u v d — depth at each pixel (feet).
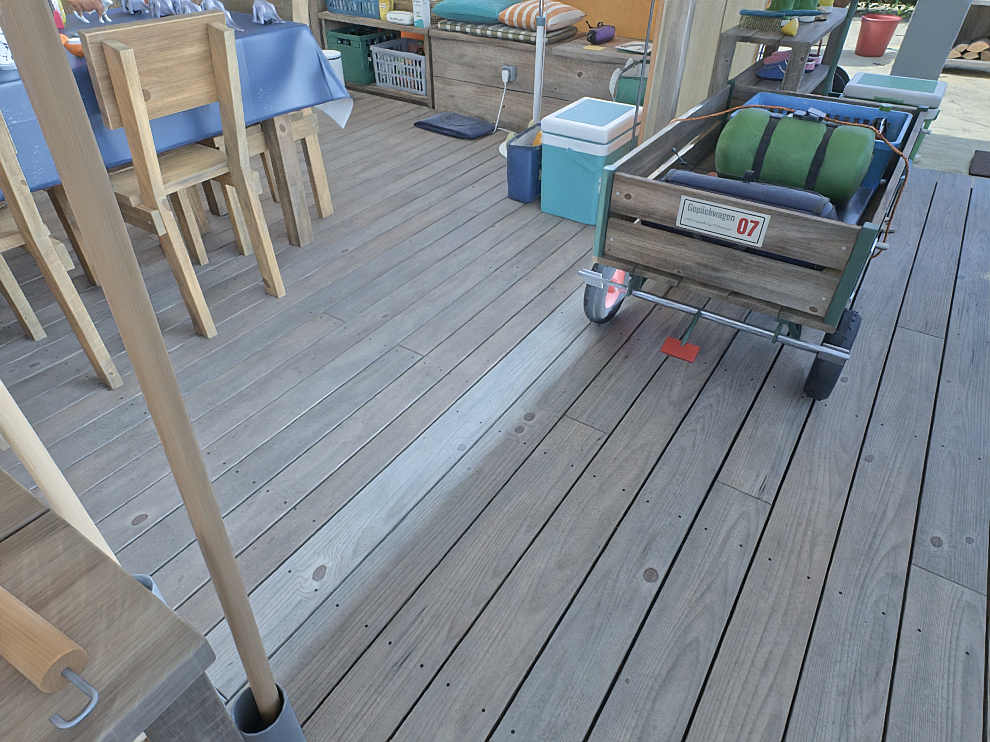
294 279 7.439
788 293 4.890
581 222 8.701
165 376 1.463
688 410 5.726
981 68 15.620
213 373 6.026
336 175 10.029
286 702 2.304
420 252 7.996
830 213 4.849
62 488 2.270
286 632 3.972
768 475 5.038
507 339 6.497
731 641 3.945
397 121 12.253
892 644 3.945
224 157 6.417
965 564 4.409
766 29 7.801
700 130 7.006
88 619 1.474
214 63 5.613
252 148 7.336
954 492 4.919
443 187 9.677
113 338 6.470
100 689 1.349
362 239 8.272
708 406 5.690
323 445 5.271
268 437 5.343
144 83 5.211
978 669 3.833
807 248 4.636
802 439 5.364
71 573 1.570
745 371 6.098
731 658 3.860
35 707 1.322
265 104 6.618
